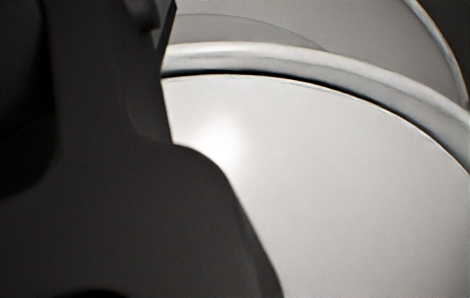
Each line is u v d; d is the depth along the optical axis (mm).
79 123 53
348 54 154
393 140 108
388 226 107
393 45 150
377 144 107
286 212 103
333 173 104
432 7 168
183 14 135
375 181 106
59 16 59
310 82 107
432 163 111
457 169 113
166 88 103
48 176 52
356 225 105
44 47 61
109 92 54
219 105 102
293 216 103
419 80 153
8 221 51
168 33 91
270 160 102
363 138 106
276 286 54
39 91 64
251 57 96
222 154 102
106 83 54
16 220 51
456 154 113
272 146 103
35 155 104
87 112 54
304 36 152
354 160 105
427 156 110
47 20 59
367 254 106
